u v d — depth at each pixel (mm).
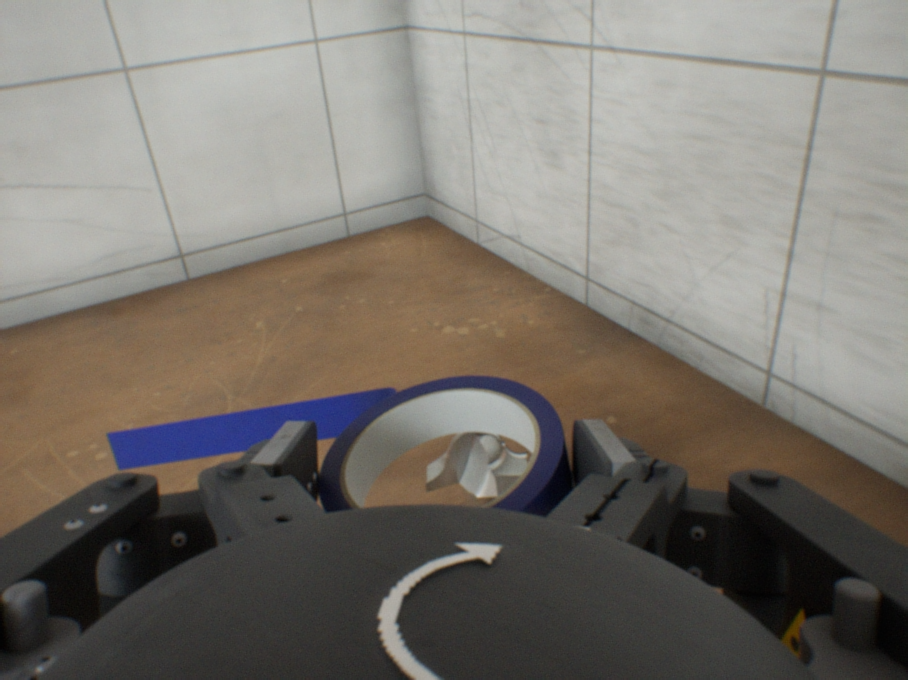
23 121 495
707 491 134
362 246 624
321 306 525
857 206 293
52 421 420
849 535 102
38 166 511
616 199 427
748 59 317
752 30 310
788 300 338
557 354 436
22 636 87
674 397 386
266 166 590
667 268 406
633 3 367
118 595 124
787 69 301
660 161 385
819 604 99
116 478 125
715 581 125
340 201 636
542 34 441
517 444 362
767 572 122
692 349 409
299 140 595
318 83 583
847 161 290
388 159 642
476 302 508
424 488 339
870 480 318
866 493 311
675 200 384
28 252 531
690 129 359
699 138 356
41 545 101
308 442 167
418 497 334
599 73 406
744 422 362
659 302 422
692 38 340
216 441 221
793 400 354
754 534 121
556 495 161
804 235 319
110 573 123
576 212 468
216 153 567
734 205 349
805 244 320
